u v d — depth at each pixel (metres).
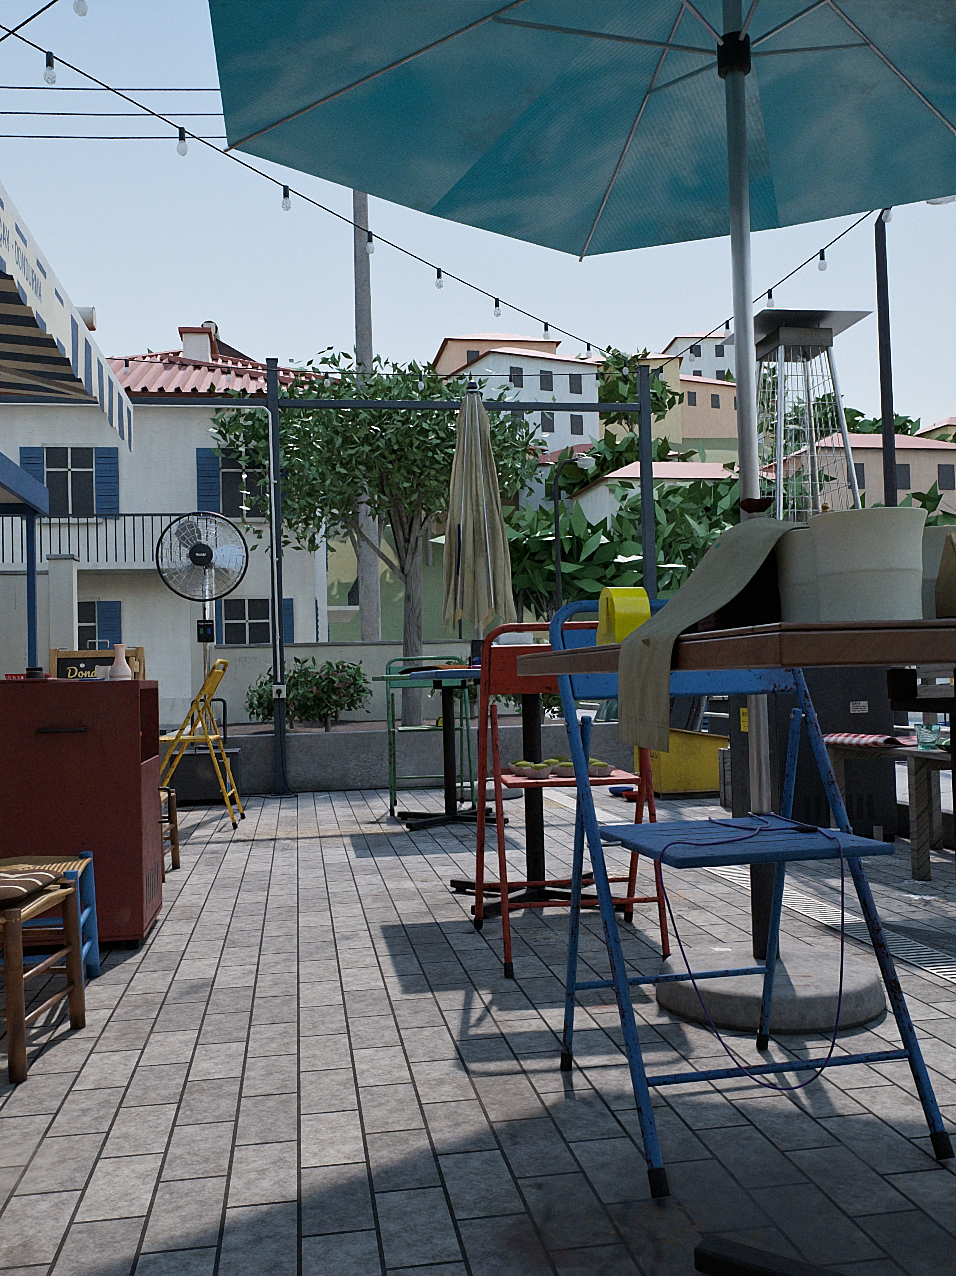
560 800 6.192
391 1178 1.552
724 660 0.741
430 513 9.523
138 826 2.948
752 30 2.765
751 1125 1.698
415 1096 1.855
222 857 4.494
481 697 2.740
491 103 2.905
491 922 3.160
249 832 5.232
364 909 3.390
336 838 4.950
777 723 4.347
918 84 2.899
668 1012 2.276
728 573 0.911
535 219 3.448
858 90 2.933
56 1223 1.448
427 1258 1.334
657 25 2.760
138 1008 2.409
